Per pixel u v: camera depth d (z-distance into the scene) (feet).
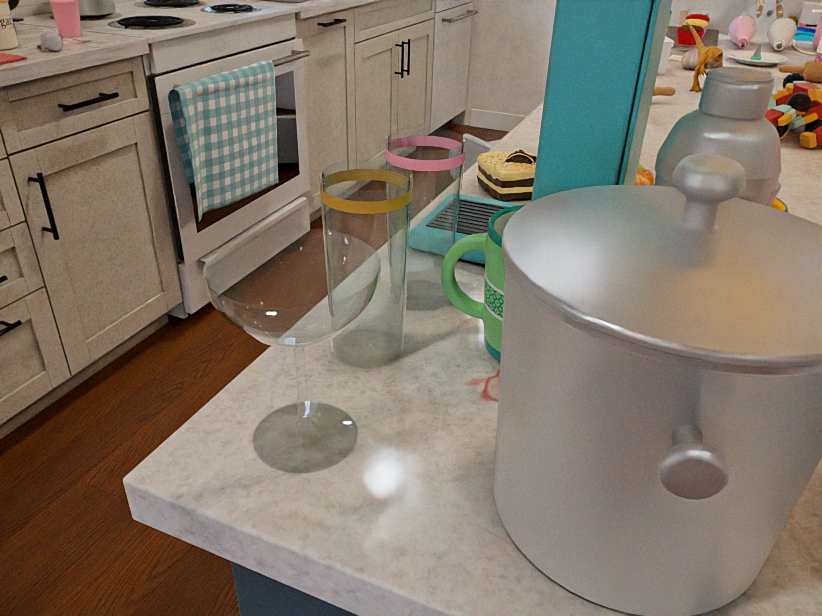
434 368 1.760
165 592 4.560
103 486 5.368
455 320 1.967
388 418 1.584
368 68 9.935
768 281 0.939
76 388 6.429
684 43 5.840
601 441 0.984
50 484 5.373
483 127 14.359
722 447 0.919
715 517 0.999
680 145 1.663
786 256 1.000
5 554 4.793
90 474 5.476
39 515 5.101
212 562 4.776
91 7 6.525
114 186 6.016
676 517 1.004
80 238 5.801
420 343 1.859
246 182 7.197
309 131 8.776
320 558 1.243
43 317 5.603
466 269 2.245
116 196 6.064
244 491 1.377
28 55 5.076
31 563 4.733
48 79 5.148
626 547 1.065
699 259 0.976
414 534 1.293
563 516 1.108
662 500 0.990
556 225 1.113
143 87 6.030
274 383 1.689
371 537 1.285
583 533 1.095
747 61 5.392
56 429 5.928
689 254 0.986
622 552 1.073
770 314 0.883
